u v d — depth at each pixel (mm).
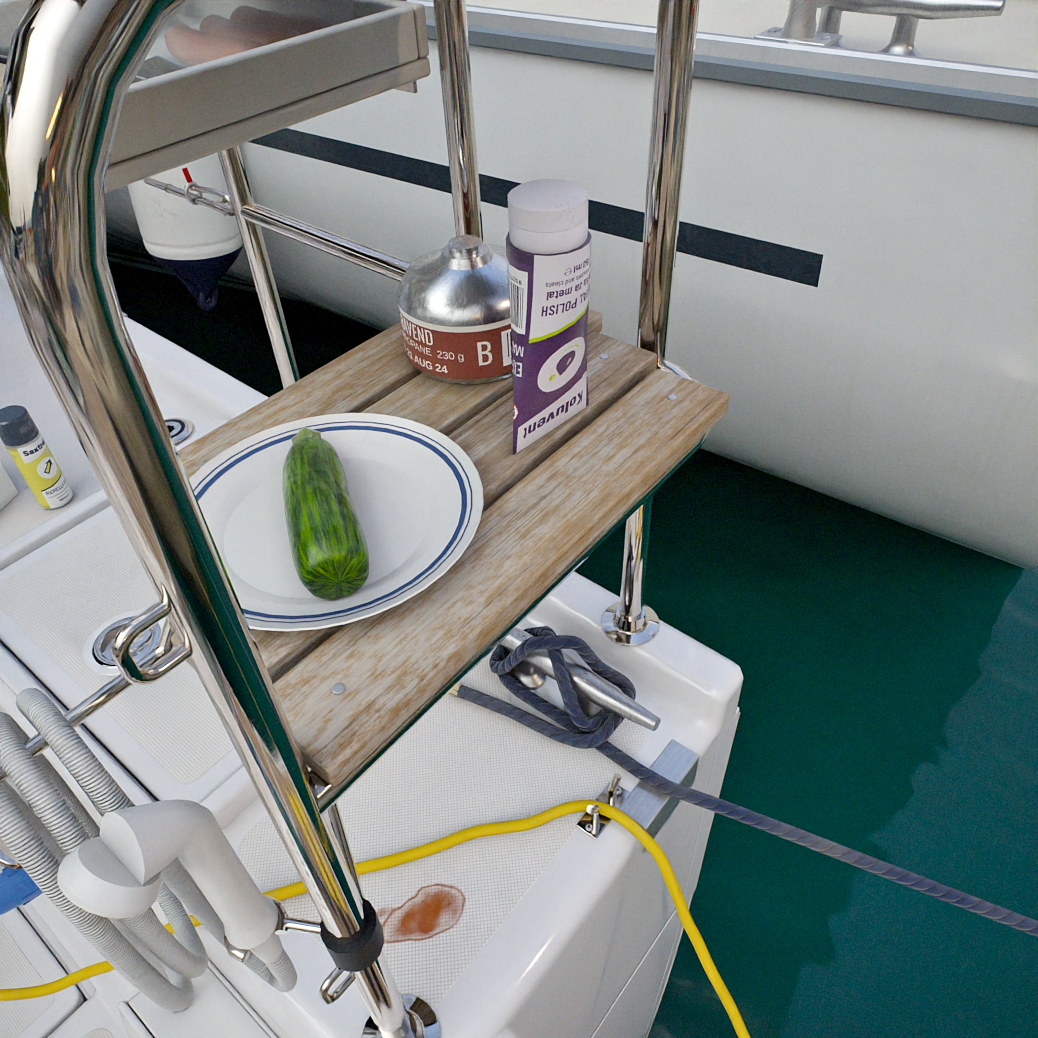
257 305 4060
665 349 662
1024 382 1059
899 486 1387
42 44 186
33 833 429
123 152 485
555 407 562
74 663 929
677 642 881
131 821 389
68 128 193
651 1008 1403
